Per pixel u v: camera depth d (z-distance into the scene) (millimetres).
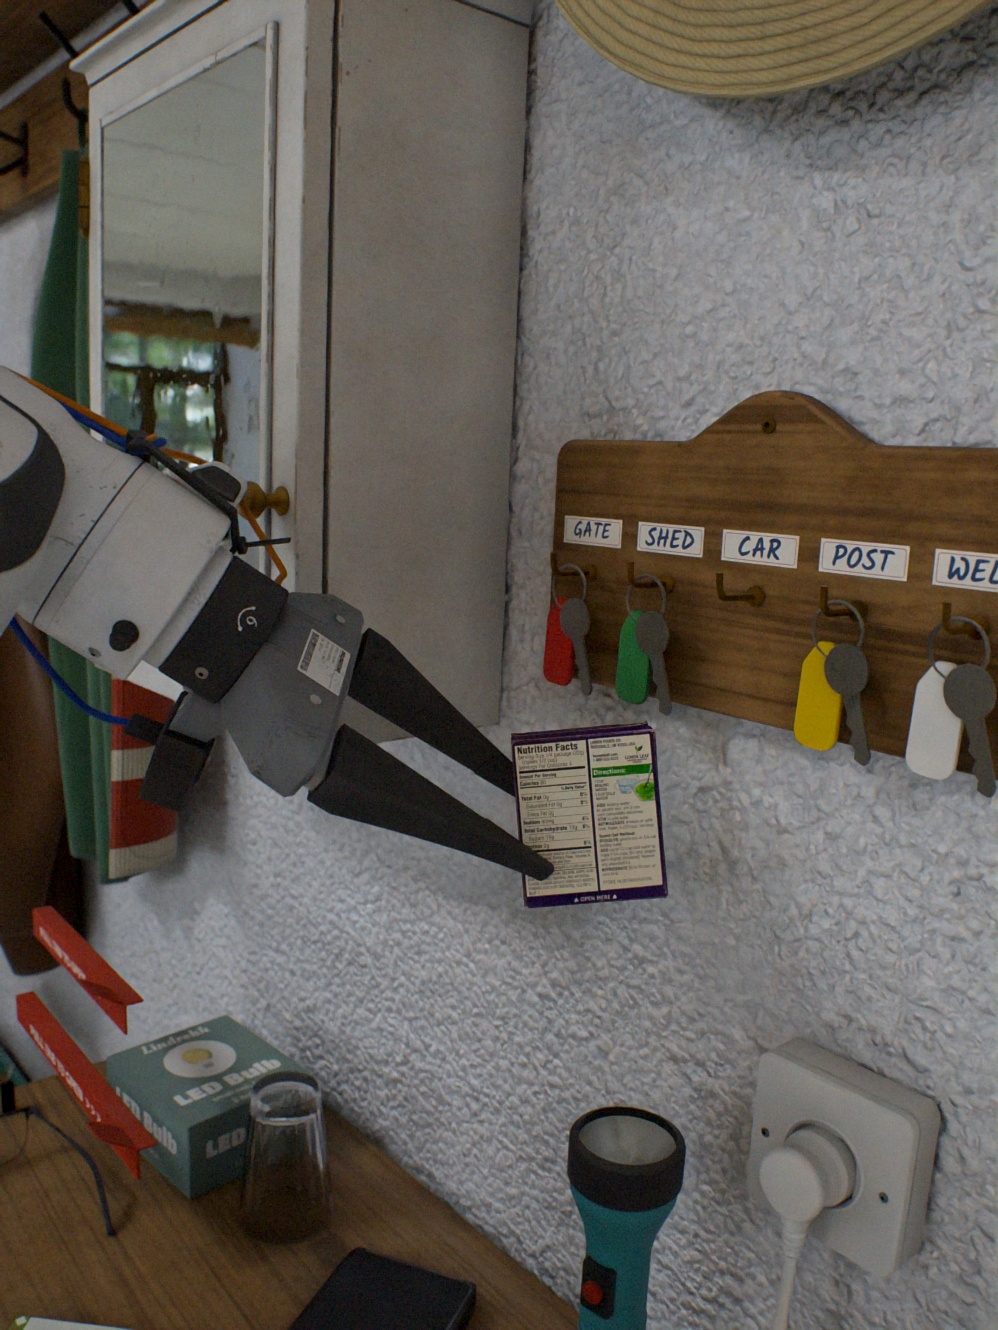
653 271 601
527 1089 745
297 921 968
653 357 606
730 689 559
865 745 481
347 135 582
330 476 611
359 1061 910
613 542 611
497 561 699
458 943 791
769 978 582
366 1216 785
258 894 1018
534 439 687
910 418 495
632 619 583
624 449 600
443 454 658
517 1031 749
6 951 1342
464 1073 799
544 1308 703
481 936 769
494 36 631
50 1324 648
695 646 574
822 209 519
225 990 1092
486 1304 704
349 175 586
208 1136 795
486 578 696
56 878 1335
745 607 548
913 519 475
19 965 1345
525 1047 744
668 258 592
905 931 519
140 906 1245
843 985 548
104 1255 730
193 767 525
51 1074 1571
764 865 579
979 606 456
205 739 525
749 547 542
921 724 463
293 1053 995
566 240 649
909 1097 510
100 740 1124
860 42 440
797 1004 571
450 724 567
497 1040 767
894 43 430
